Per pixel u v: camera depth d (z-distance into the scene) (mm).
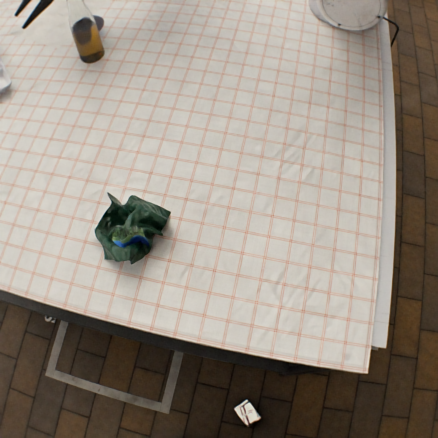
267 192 767
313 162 796
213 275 702
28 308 1281
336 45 937
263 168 788
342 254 720
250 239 730
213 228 737
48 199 757
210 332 663
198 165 789
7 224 734
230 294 690
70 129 823
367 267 711
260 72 890
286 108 849
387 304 686
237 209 753
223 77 882
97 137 814
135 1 1002
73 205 752
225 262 712
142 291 689
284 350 652
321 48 930
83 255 713
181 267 707
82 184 770
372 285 697
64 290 686
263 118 837
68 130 822
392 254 724
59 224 736
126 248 669
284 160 796
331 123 836
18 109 849
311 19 976
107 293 686
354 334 663
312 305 683
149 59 905
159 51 916
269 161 795
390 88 889
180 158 795
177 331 663
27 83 882
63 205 752
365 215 752
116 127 825
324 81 884
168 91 864
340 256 719
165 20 965
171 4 994
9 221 737
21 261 705
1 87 868
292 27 960
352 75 896
